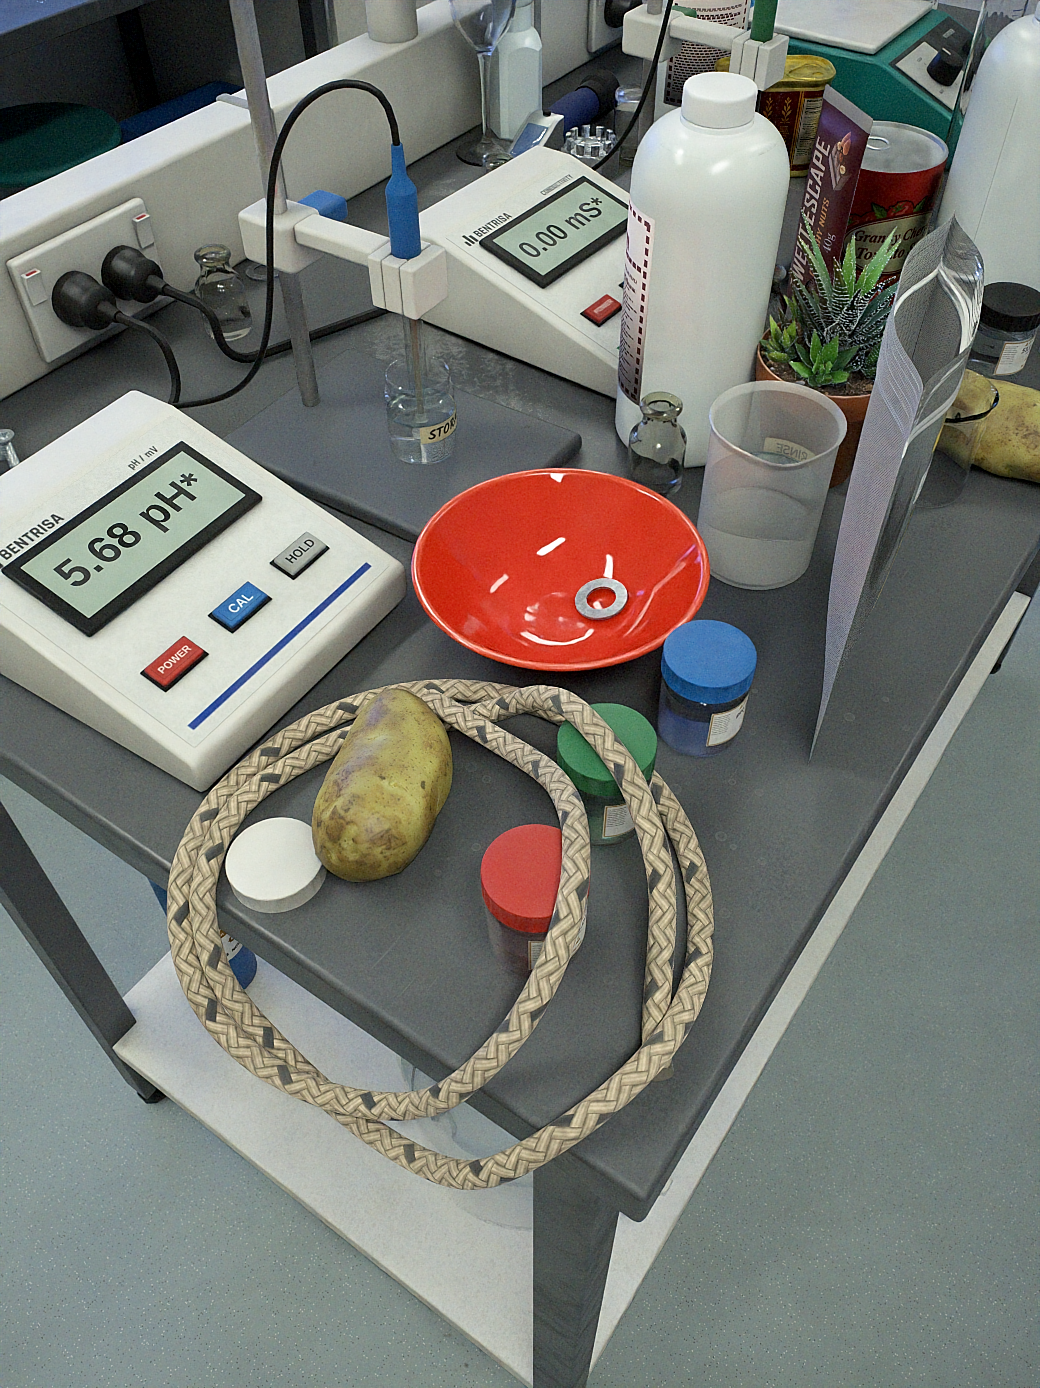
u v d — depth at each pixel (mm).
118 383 794
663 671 545
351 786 500
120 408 645
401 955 496
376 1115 484
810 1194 1286
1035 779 1678
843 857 529
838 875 523
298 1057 518
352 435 728
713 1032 471
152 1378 1168
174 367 758
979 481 716
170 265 846
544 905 447
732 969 490
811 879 521
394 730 526
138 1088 1309
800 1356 1178
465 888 518
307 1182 1125
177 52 2547
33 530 579
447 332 837
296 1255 1246
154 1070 1202
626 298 667
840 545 512
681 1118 447
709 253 610
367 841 489
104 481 606
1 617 549
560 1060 464
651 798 477
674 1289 1221
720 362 663
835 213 741
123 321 755
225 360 813
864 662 612
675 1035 447
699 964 474
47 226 748
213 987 509
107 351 822
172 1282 1229
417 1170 482
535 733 580
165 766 550
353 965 493
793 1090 1367
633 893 516
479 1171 451
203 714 544
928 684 601
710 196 588
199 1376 1169
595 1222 571
